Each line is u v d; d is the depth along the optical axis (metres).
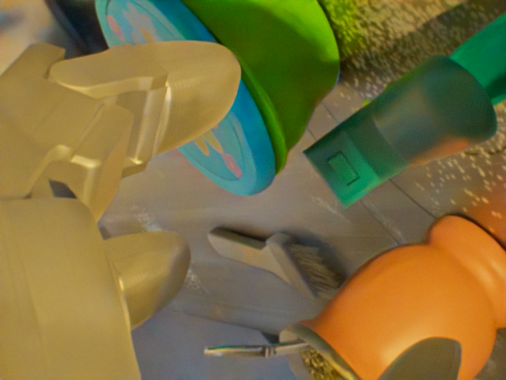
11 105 0.228
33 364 0.174
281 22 0.582
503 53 0.474
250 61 0.565
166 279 0.299
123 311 0.193
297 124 0.597
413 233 0.684
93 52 0.999
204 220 1.041
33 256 0.189
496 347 0.687
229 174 0.626
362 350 0.570
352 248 0.781
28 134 0.221
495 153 0.549
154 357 2.344
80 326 0.182
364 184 0.566
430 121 0.409
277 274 0.911
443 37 0.524
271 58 0.572
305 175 0.769
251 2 0.574
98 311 0.186
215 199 0.972
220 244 0.996
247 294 1.076
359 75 0.615
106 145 0.229
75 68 0.245
